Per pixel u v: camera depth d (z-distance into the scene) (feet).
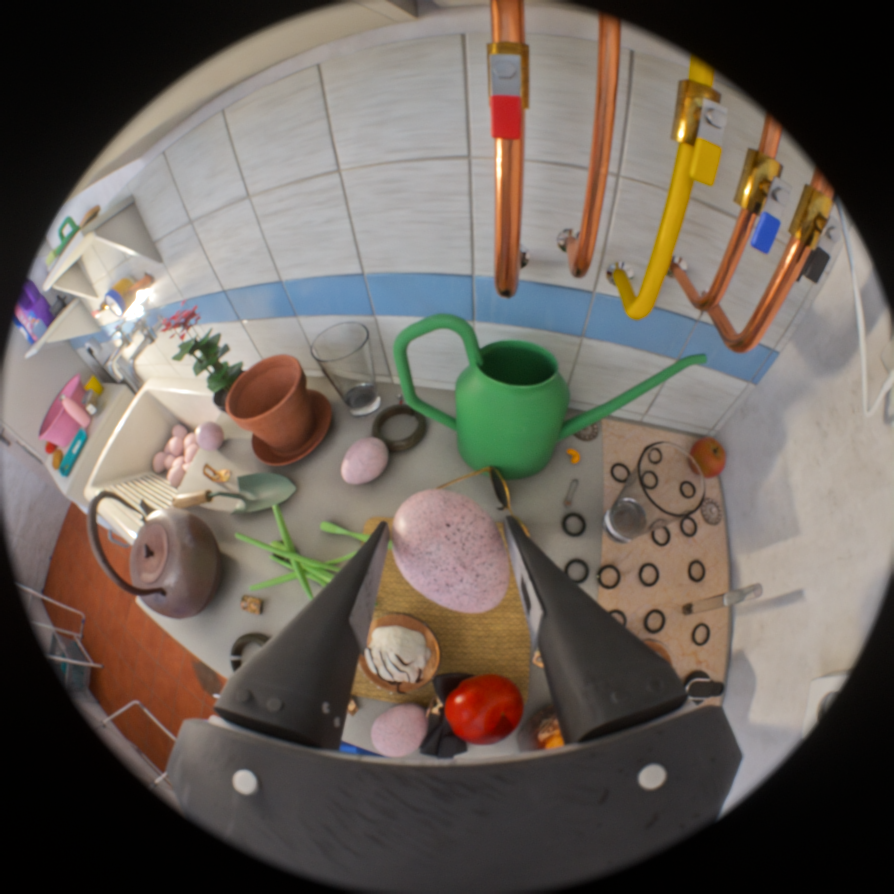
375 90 0.570
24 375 1.535
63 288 1.051
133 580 0.900
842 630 0.356
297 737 0.164
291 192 0.934
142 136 0.393
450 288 1.274
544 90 0.511
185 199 0.891
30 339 1.362
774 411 1.009
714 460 1.266
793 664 0.518
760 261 0.690
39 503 3.538
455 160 0.791
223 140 0.665
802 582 0.648
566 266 1.057
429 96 0.588
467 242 1.072
